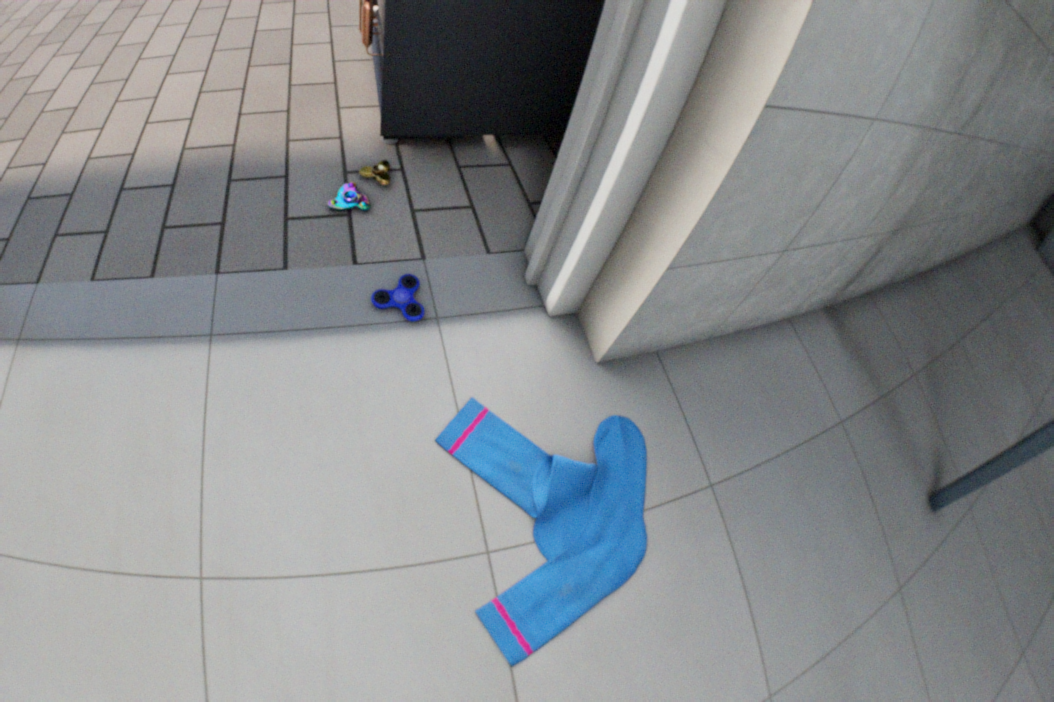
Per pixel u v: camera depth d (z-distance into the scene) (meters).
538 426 0.540
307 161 0.852
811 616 0.328
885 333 0.611
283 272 0.684
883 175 0.401
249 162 0.845
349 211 0.772
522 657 0.359
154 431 0.512
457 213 0.778
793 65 0.280
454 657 0.364
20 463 0.458
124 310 0.624
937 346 0.576
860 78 0.292
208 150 0.866
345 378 0.578
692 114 0.394
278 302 0.649
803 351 0.599
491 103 0.797
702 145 0.386
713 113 0.366
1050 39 0.238
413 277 0.675
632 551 0.429
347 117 0.948
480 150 0.893
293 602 0.398
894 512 0.389
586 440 0.526
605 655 0.353
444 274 0.693
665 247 0.452
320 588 0.410
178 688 0.320
